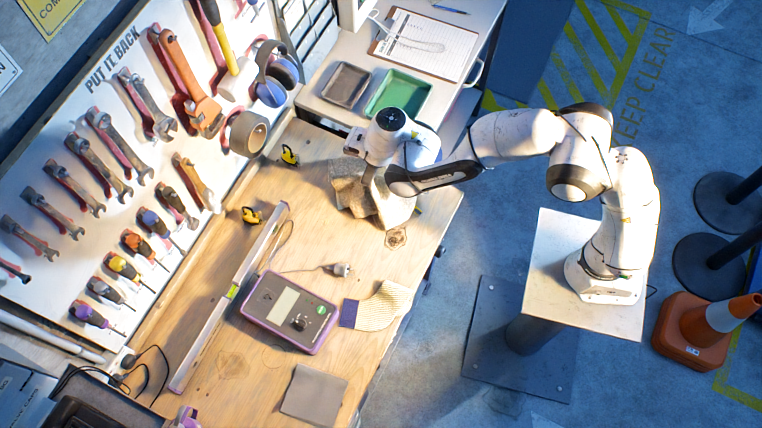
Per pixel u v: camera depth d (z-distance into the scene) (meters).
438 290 2.665
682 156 2.925
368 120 1.931
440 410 2.466
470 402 2.478
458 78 1.989
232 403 1.611
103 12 1.044
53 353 1.340
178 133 1.359
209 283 1.741
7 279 1.054
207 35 1.298
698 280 2.649
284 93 1.580
